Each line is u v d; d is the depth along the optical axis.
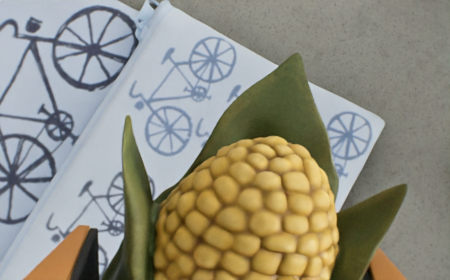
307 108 0.179
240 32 0.331
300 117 0.179
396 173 0.314
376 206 0.170
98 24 0.325
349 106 0.303
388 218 0.164
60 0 0.329
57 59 0.322
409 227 0.308
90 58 0.322
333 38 0.329
